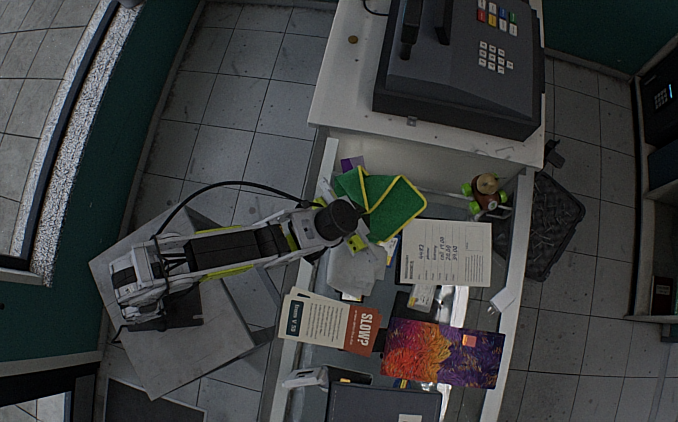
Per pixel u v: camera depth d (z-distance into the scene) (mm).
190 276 583
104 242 1750
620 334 1786
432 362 894
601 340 1784
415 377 888
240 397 1771
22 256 1315
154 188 1979
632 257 1864
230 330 927
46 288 1345
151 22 1737
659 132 1735
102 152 1620
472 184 952
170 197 1968
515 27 905
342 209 718
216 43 2144
